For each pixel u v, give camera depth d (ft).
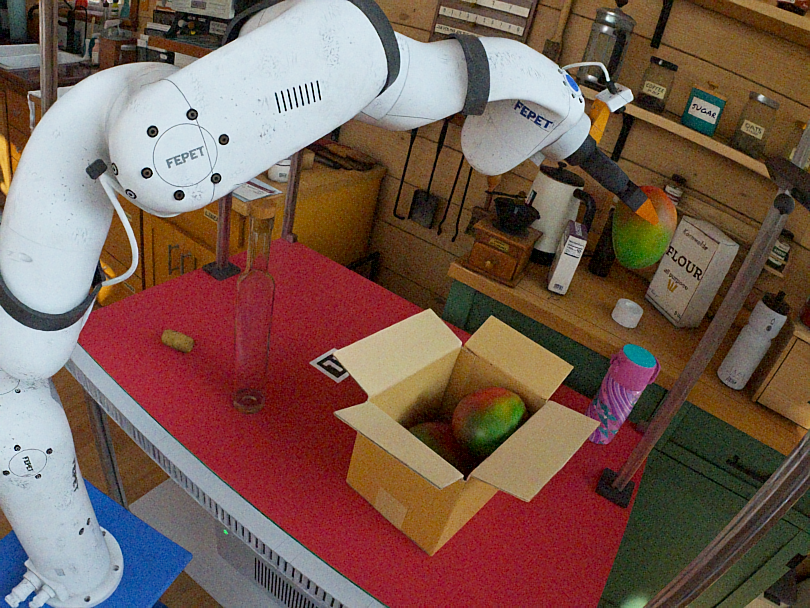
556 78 1.479
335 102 1.022
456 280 3.960
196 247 4.734
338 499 2.237
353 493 2.284
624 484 2.551
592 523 2.410
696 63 3.679
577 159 2.017
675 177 3.998
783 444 2.925
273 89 0.933
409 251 5.963
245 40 0.887
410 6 4.828
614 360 2.710
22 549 1.695
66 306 1.115
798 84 3.275
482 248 3.711
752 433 3.034
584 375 3.690
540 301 3.670
